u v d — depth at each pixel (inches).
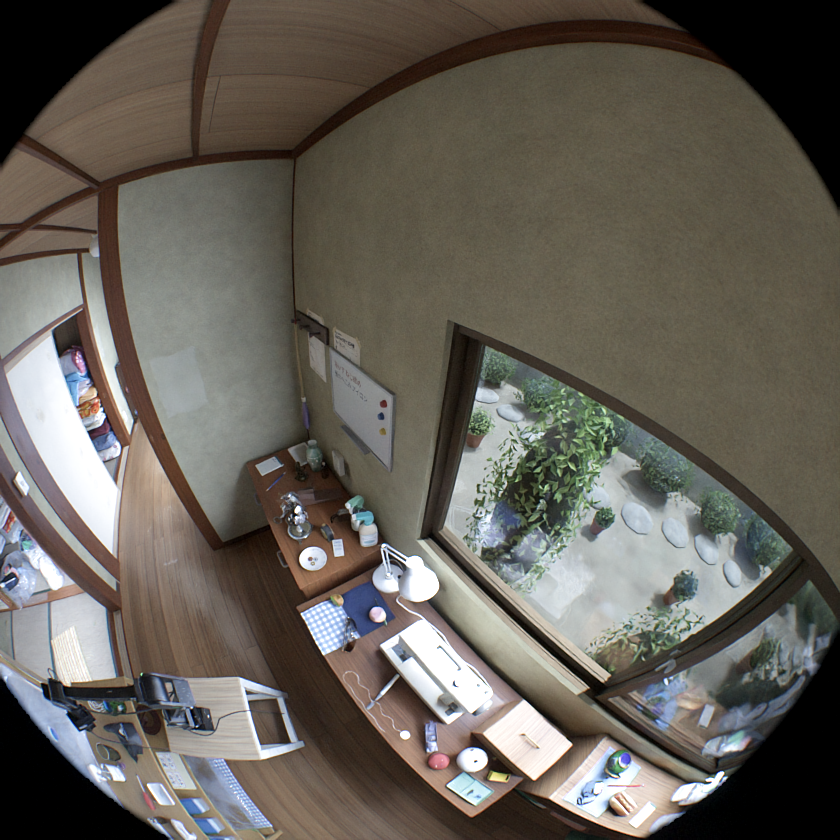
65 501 37.83
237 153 30.38
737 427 8.18
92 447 63.45
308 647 53.22
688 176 5.87
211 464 59.17
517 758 16.69
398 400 33.16
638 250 10.21
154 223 29.24
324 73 13.16
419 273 24.09
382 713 26.03
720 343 8.18
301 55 9.40
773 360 5.70
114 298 30.60
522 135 11.74
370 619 38.34
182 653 42.38
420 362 27.92
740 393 7.77
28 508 21.46
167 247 33.27
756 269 5.10
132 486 81.65
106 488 66.80
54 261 33.42
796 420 4.84
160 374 43.22
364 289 32.07
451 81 12.40
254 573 67.22
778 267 3.86
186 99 10.06
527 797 15.59
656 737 10.29
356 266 31.99
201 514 62.54
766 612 5.33
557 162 11.21
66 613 31.17
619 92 5.46
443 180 18.11
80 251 49.42
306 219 40.05
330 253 36.40
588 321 14.13
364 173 25.00
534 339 17.52
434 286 23.20
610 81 5.26
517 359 21.95
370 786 25.55
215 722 19.09
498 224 16.35
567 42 4.56
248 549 73.10
